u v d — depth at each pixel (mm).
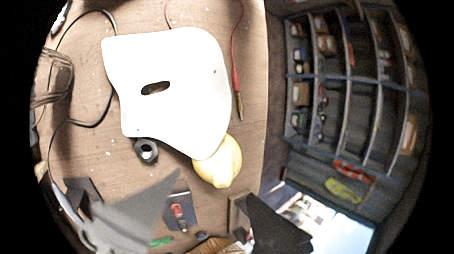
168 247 194
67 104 61
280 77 1571
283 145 1954
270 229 80
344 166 1134
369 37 574
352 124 1111
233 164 132
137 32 104
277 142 1833
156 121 136
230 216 259
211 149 126
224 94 125
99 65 86
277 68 1507
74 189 61
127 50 101
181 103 143
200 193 212
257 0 182
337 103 1289
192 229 222
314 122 1306
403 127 306
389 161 487
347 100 894
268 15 1245
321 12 888
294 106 1674
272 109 1604
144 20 103
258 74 224
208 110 136
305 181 1840
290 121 1690
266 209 96
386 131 644
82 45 56
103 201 103
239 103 206
